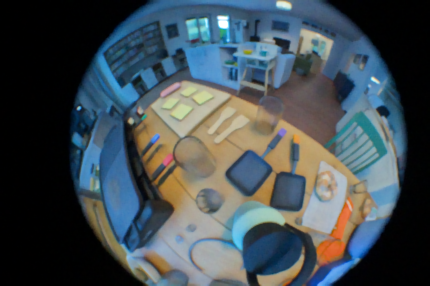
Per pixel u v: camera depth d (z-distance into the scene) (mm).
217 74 1581
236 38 958
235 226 90
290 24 1958
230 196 200
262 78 1645
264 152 232
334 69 2509
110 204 71
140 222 84
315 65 2508
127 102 1763
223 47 1101
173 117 296
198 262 107
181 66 2773
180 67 2621
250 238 54
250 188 206
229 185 213
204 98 328
